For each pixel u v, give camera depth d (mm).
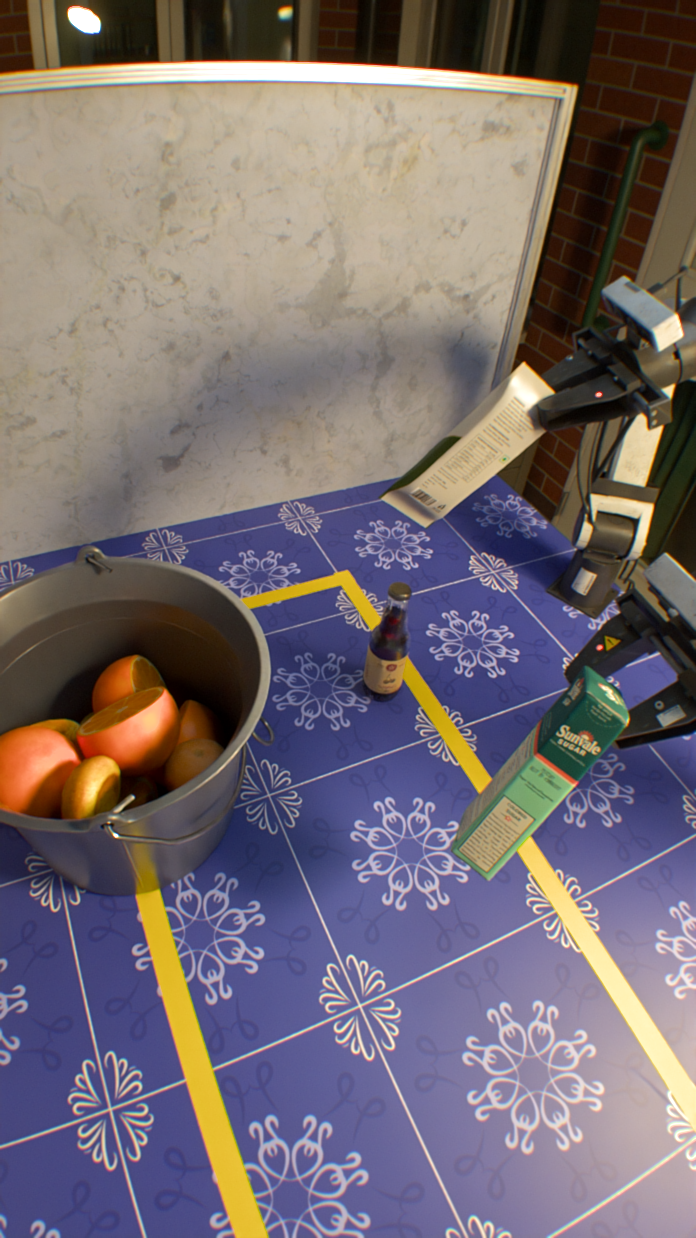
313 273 902
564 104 835
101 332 844
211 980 605
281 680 871
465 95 801
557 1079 549
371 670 815
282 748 795
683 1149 501
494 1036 576
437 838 719
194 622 693
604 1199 476
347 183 831
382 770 778
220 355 933
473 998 601
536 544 1105
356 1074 552
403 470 1228
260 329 929
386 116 787
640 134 1510
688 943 637
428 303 1005
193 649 721
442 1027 582
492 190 911
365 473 1196
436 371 1102
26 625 662
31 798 554
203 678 740
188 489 1067
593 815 744
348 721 827
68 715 763
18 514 975
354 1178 493
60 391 875
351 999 598
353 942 636
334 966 619
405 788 762
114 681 686
